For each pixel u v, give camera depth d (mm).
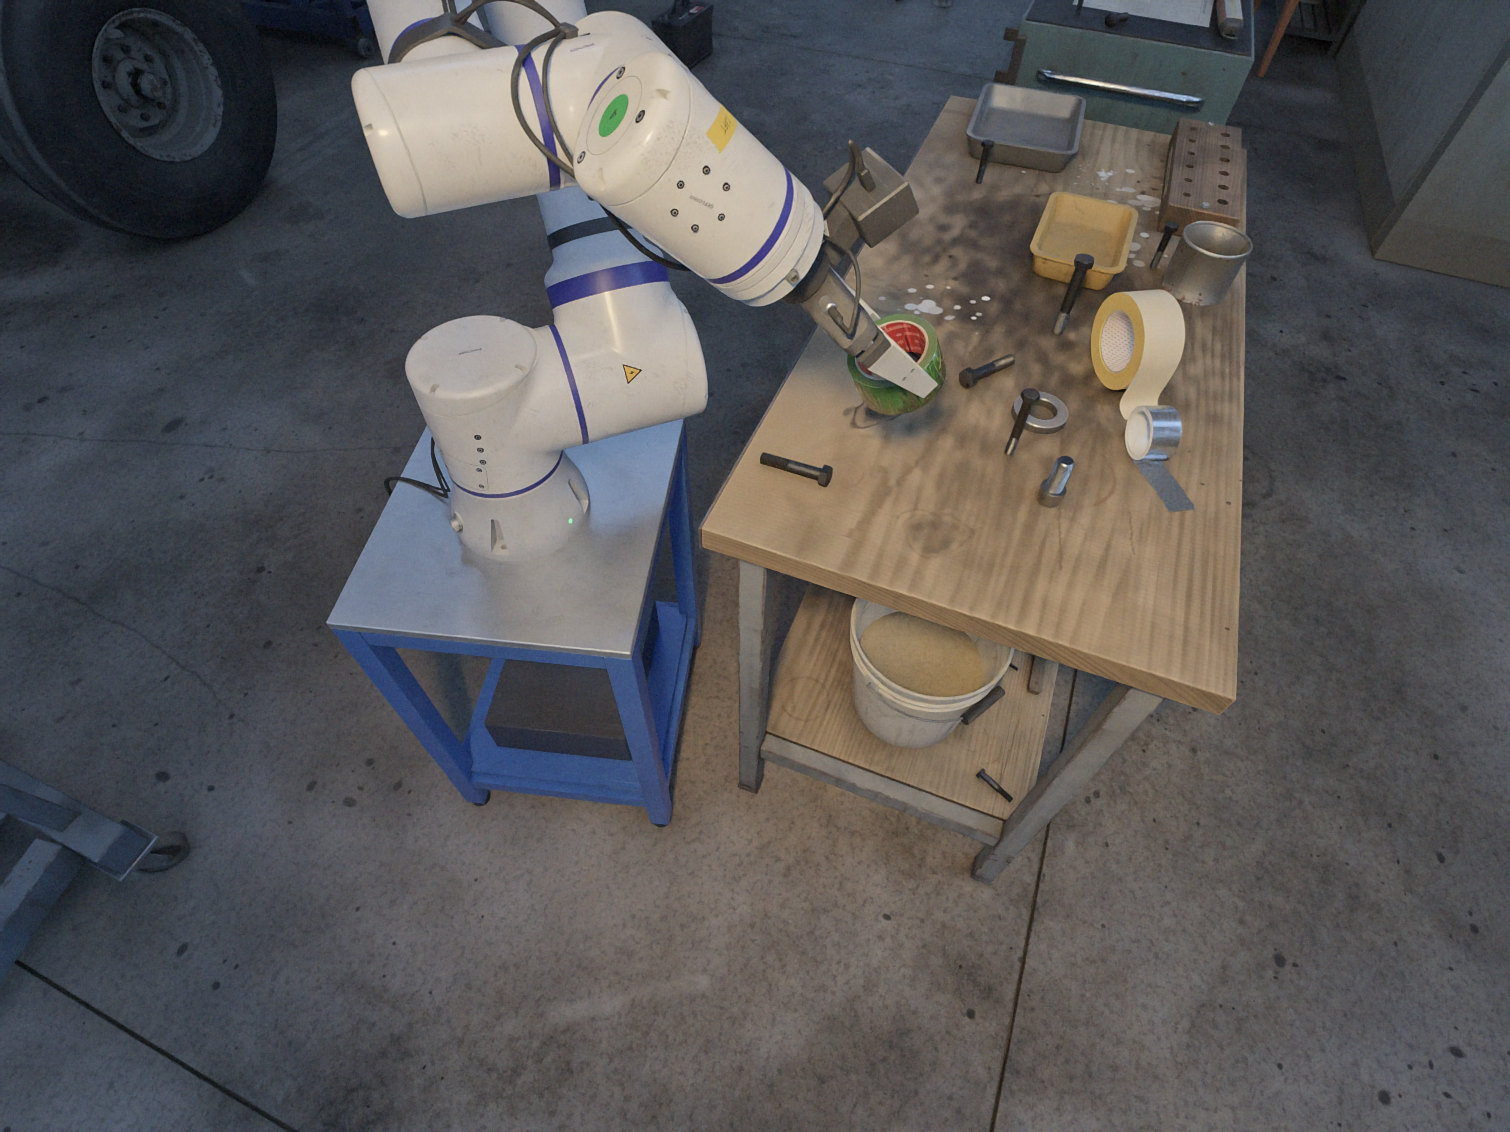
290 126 3422
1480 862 1520
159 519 2042
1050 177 1418
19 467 2156
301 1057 1317
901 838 1552
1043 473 967
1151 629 830
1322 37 3922
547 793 1481
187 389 2354
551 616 1042
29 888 1298
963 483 956
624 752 1456
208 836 1543
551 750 1488
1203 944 1433
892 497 941
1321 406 2333
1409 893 1485
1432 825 1565
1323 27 3928
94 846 1338
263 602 1884
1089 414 1032
